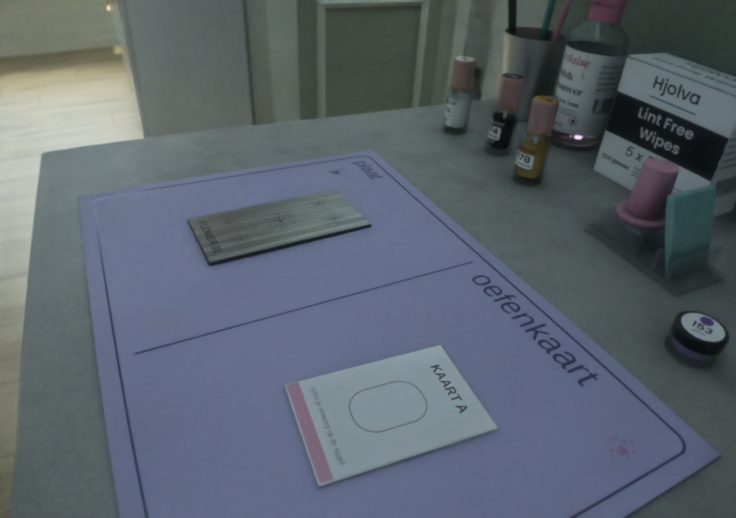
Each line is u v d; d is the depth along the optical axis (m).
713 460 0.248
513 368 0.292
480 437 0.254
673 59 0.450
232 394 0.268
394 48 1.988
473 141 0.555
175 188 0.436
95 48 3.992
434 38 2.033
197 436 0.247
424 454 0.245
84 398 0.262
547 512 0.224
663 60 0.443
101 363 0.279
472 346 0.304
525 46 0.561
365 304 0.329
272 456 0.240
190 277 0.342
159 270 0.347
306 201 0.425
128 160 0.478
